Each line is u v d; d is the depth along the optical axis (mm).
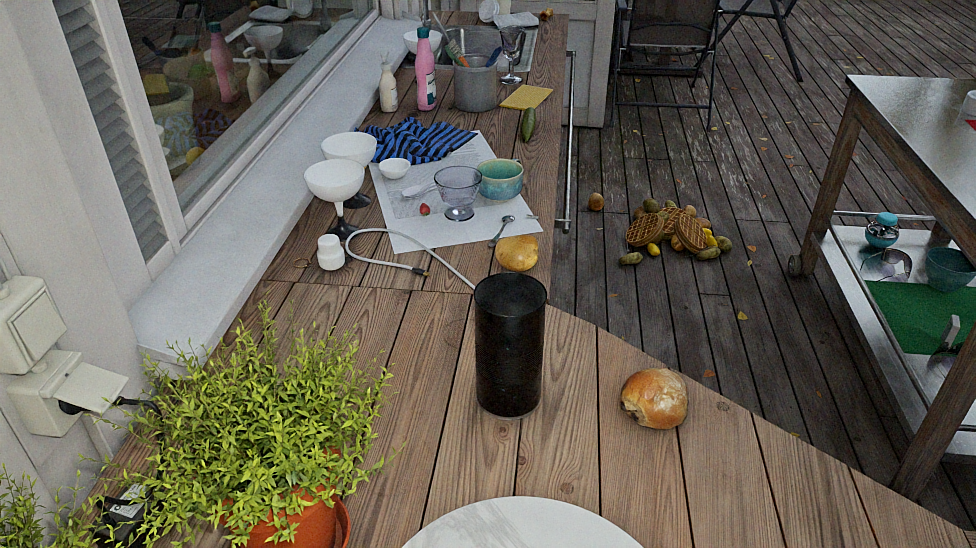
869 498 906
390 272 1334
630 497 911
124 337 999
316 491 666
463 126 1896
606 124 4106
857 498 906
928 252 2376
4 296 742
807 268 2792
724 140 3913
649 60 5040
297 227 1472
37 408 795
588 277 2843
